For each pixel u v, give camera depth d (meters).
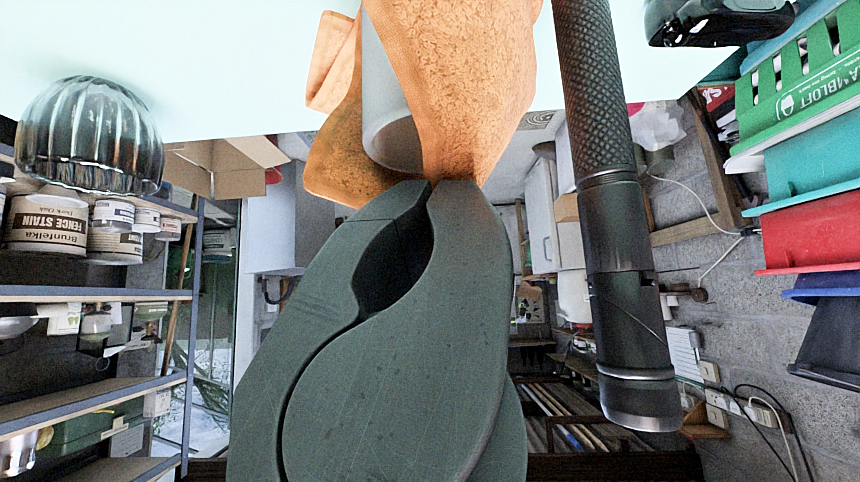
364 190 0.157
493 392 0.066
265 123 0.332
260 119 0.325
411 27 0.109
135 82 0.264
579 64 0.145
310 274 0.097
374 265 0.109
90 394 1.177
